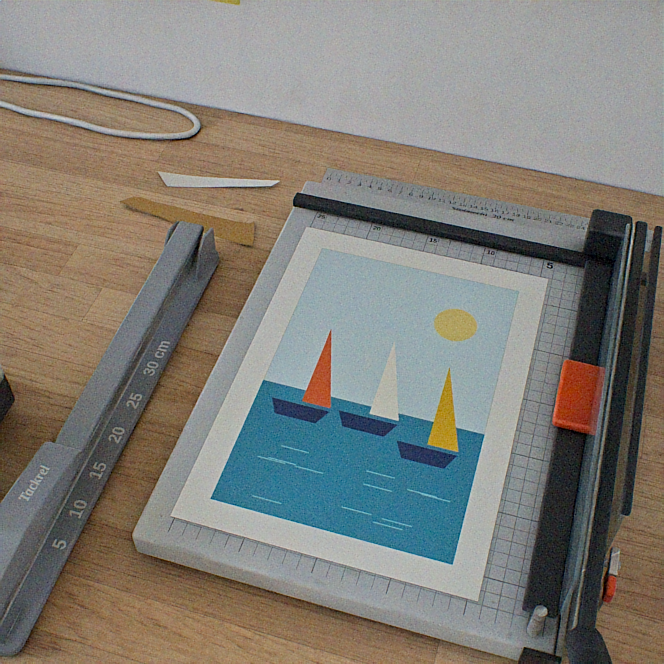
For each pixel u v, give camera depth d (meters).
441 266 0.799
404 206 0.848
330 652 0.612
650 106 0.846
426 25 0.853
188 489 0.655
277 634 0.619
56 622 0.622
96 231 0.867
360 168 0.928
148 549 0.640
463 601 0.604
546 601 0.589
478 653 0.612
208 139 0.956
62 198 0.896
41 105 0.992
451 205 0.893
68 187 0.906
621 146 0.885
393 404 0.705
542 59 0.844
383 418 0.696
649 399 0.748
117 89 1.015
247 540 0.630
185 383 0.754
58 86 1.014
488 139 0.924
